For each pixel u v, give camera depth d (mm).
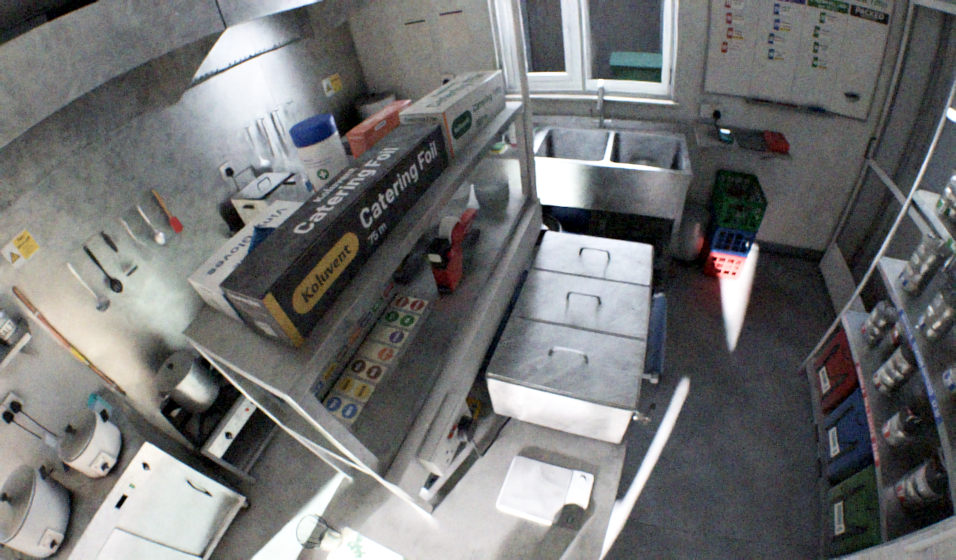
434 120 691
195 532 1305
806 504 1171
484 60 2377
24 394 929
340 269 480
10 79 454
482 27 2210
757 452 1444
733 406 1662
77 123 1045
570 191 2150
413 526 790
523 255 1063
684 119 2104
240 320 468
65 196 1086
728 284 2278
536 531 742
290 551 1460
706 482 1421
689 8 1631
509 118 886
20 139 819
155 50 830
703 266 2401
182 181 1657
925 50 955
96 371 1265
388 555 738
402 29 2406
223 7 994
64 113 976
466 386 802
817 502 1155
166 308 1668
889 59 1175
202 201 1797
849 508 892
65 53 575
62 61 575
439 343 764
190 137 1643
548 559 688
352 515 824
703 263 2401
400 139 629
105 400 1276
